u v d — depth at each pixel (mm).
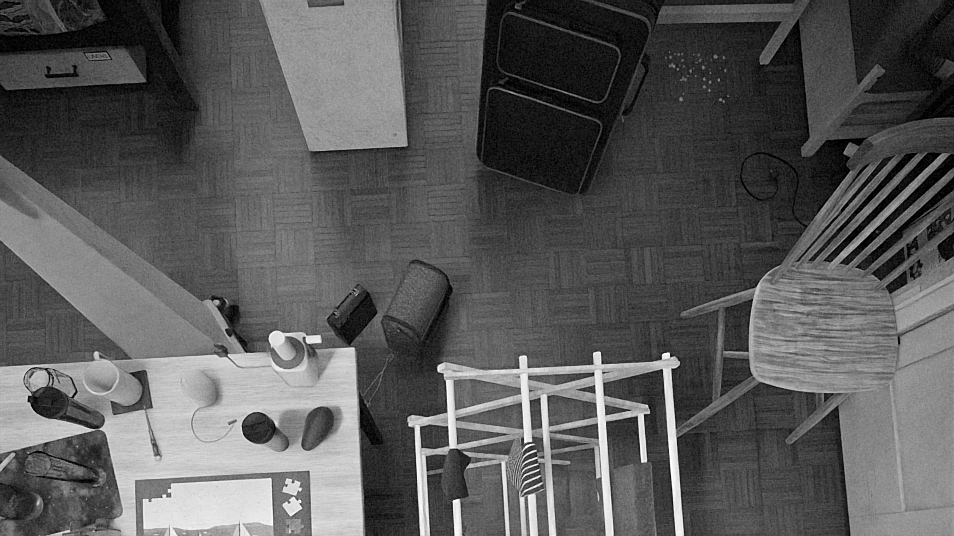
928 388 1609
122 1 1619
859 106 1879
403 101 1811
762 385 1976
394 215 2007
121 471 1216
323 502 1213
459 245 2002
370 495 1957
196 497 1207
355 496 1214
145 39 1739
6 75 1951
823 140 1937
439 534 1950
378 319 1988
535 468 871
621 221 2006
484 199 2010
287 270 1997
